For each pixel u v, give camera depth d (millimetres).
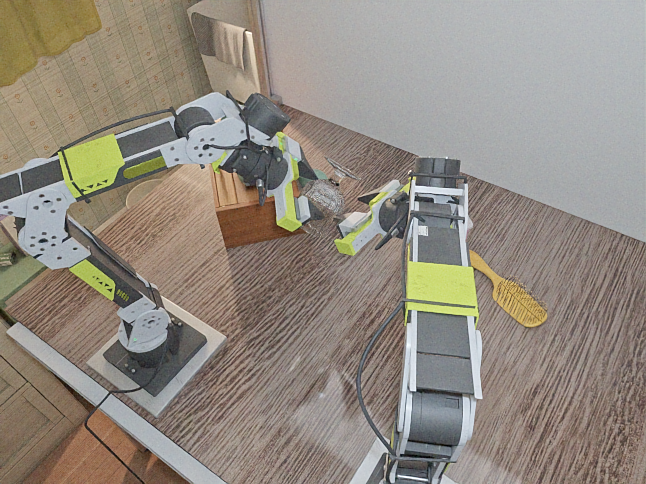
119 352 988
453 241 604
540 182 1210
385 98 1310
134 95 2023
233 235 1155
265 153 770
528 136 1149
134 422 927
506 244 1165
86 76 1817
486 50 1074
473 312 508
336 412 925
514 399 930
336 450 881
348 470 860
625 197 1112
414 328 493
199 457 881
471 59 1106
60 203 652
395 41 1184
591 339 1003
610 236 1171
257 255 1167
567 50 982
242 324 1050
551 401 925
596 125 1045
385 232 787
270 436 900
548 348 994
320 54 1337
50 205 650
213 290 1108
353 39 1247
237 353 1008
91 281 764
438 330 494
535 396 932
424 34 1131
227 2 2090
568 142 1104
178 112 708
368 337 1022
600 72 974
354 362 987
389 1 1127
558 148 1127
